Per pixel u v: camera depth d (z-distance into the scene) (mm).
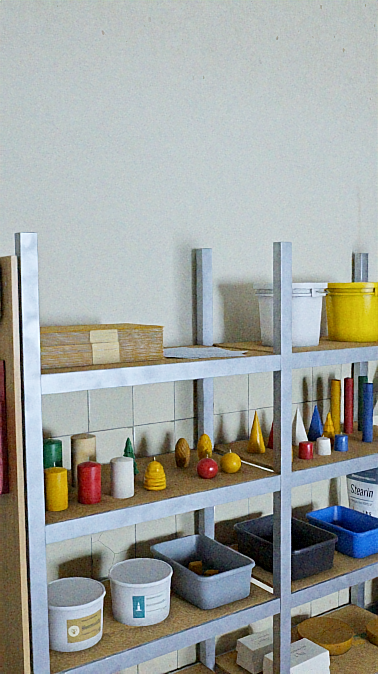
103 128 2026
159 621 1815
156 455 2165
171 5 2133
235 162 2308
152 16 2097
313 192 2517
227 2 2254
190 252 2225
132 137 2082
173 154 2168
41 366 1613
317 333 2143
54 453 1752
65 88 1951
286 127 2427
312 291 2081
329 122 2544
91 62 1992
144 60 2090
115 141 2050
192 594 1913
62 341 1651
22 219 1902
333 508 2481
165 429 2205
